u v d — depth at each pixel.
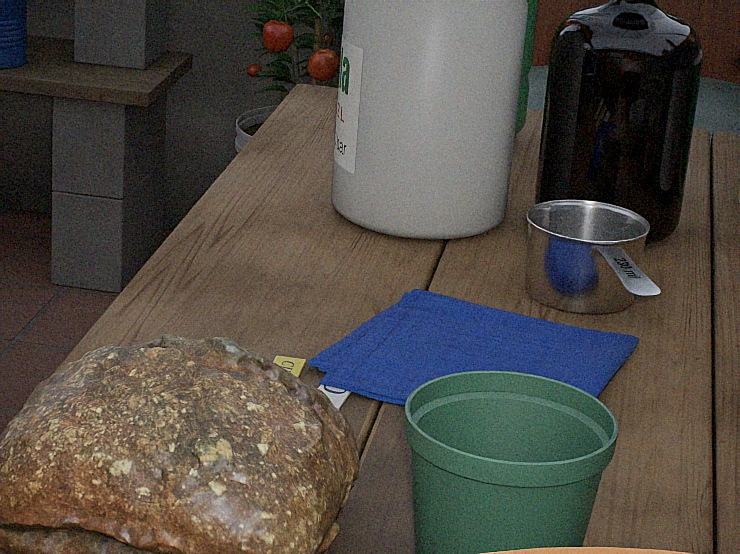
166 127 3.710
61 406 0.814
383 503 0.900
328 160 1.420
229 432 0.800
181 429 0.794
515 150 1.478
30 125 3.761
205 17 3.612
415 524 0.822
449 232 1.255
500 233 1.287
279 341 1.081
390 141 1.234
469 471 0.770
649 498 0.926
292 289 1.160
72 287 3.451
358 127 1.248
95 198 3.376
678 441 0.991
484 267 1.221
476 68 1.216
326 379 1.023
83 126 3.329
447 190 1.243
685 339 1.127
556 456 0.848
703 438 0.996
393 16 1.204
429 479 0.792
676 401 1.040
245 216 1.284
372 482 0.920
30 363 3.117
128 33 3.377
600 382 1.034
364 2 1.220
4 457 0.806
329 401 0.870
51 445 0.800
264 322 1.107
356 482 0.919
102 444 0.794
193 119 3.693
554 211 1.200
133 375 0.819
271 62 3.266
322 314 1.125
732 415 1.027
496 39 1.216
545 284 1.157
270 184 1.354
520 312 1.150
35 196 3.817
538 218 1.192
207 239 1.235
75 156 3.353
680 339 1.127
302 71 3.617
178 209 3.770
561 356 1.076
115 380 0.820
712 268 1.276
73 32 3.672
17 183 3.814
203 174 3.732
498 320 1.120
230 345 0.850
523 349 1.082
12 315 3.304
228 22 3.607
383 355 1.057
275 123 1.503
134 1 3.353
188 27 3.625
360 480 0.922
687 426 1.009
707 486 0.943
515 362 1.063
